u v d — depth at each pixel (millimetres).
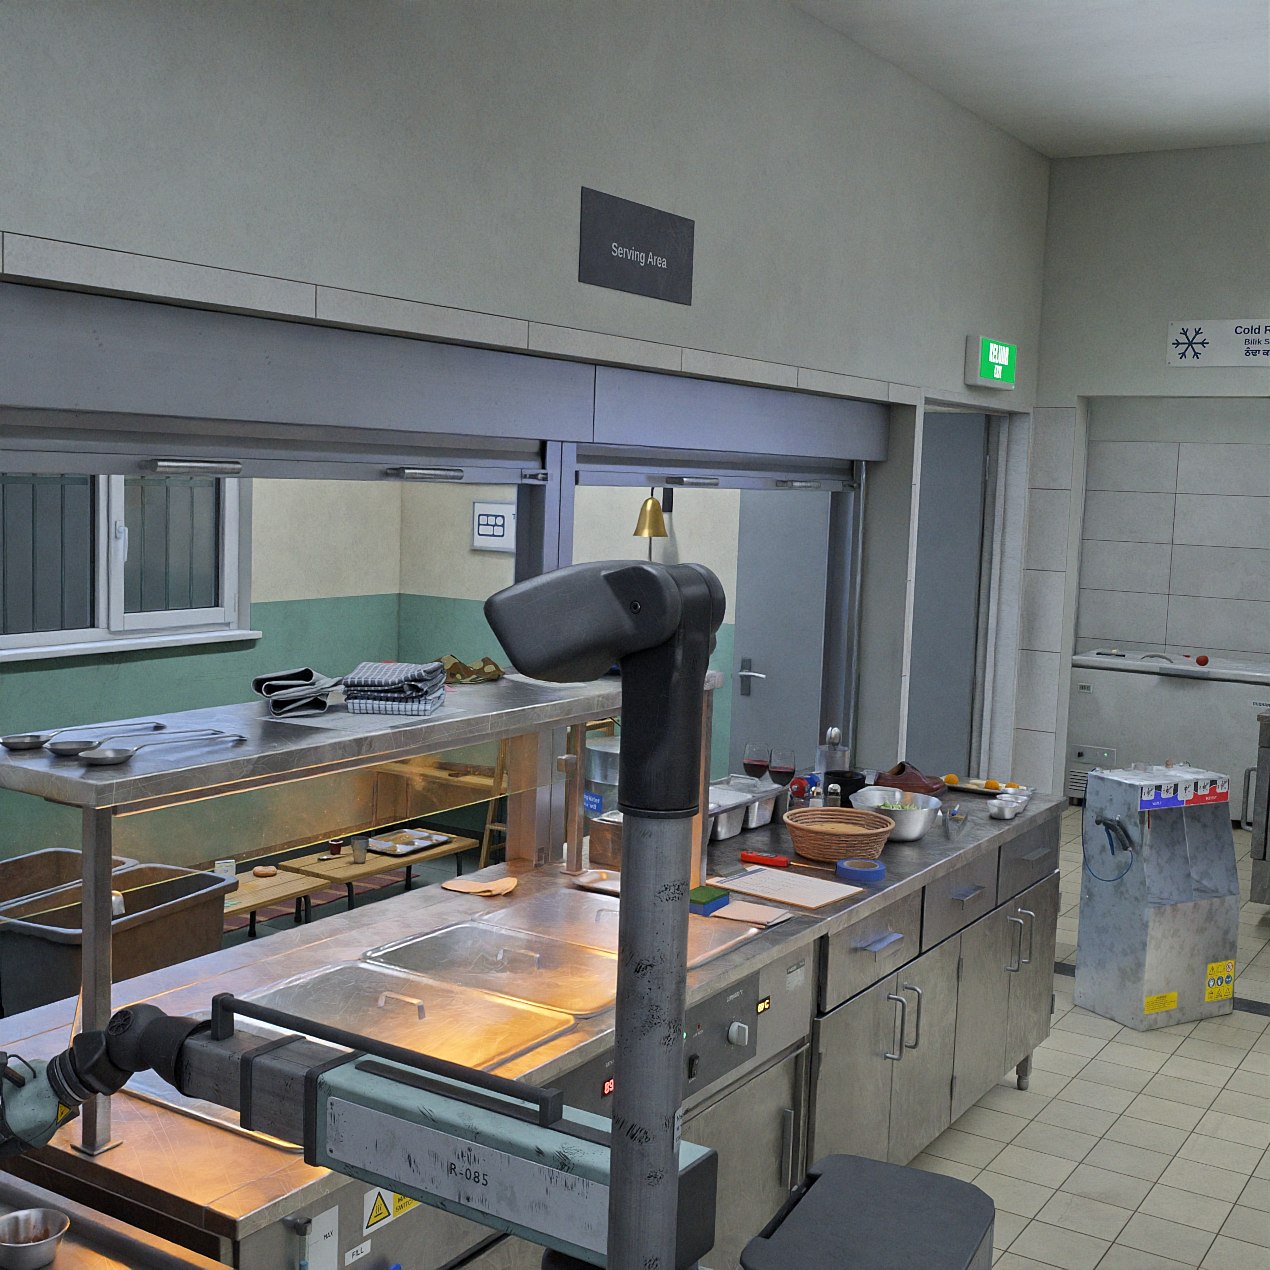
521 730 2929
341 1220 2084
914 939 3736
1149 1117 4570
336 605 7141
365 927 3098
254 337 2640
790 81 3983
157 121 2330
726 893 3328
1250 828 6665
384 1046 1523
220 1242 1911
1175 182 5480
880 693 4975
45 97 2167
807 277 4153
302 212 2594
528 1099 1429
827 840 3725
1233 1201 4047
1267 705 8395
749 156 3838
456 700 2804
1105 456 9489
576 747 3537
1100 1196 4047
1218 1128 4508
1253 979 5908
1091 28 4075
